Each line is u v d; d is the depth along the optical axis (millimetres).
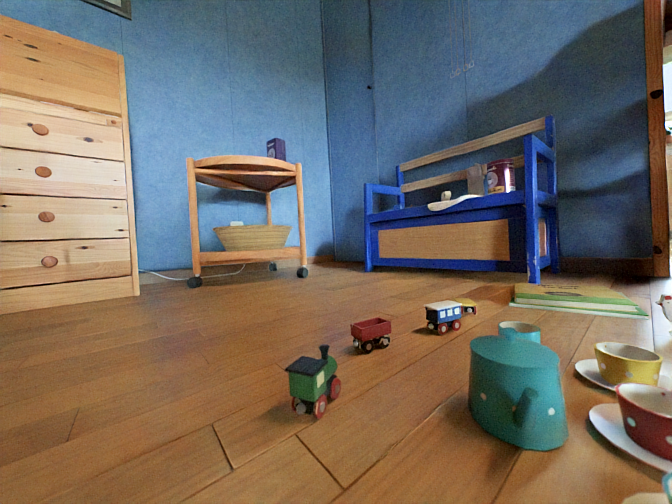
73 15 1193
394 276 1125
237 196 1654
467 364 332
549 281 835
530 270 780
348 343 421
